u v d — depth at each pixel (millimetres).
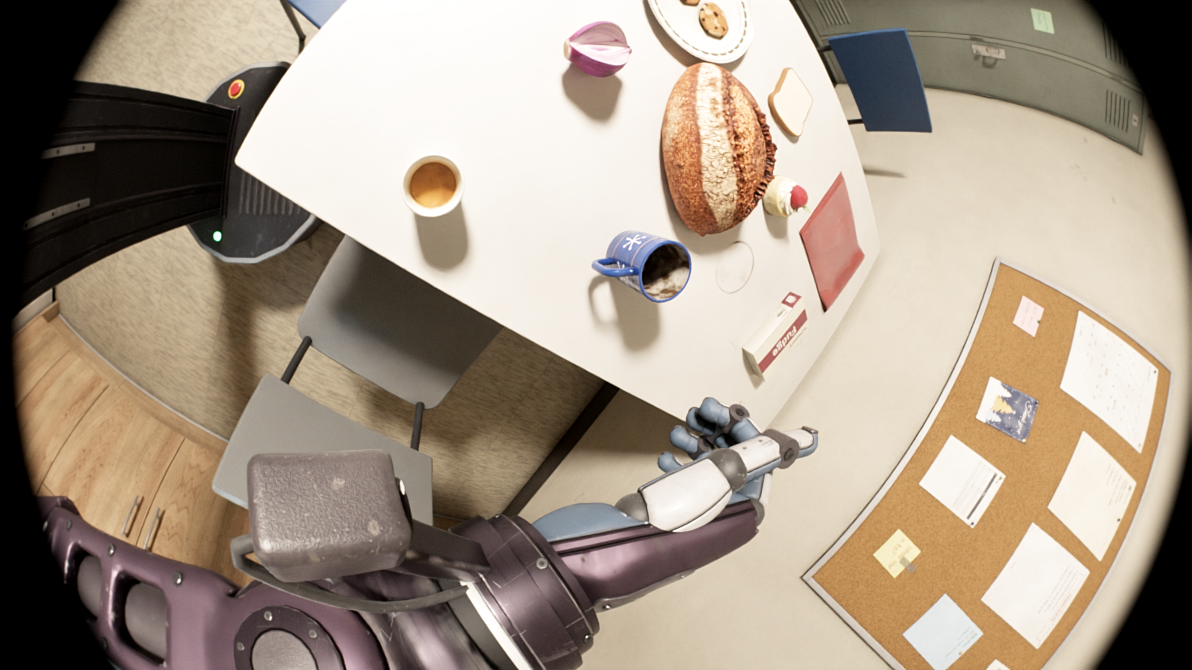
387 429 1180
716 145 380
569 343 511
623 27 335
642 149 428
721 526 109
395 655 54
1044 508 282
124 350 438
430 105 295
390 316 625
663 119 420
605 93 372
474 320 716
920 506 553
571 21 308
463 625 67
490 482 1529
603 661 892
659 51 369
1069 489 236
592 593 91
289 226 589
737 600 763
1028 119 465
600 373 562
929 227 793
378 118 275
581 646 78
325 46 203
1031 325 454
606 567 92
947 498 508
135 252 400
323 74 219
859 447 750
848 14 862
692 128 376
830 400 867
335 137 260
